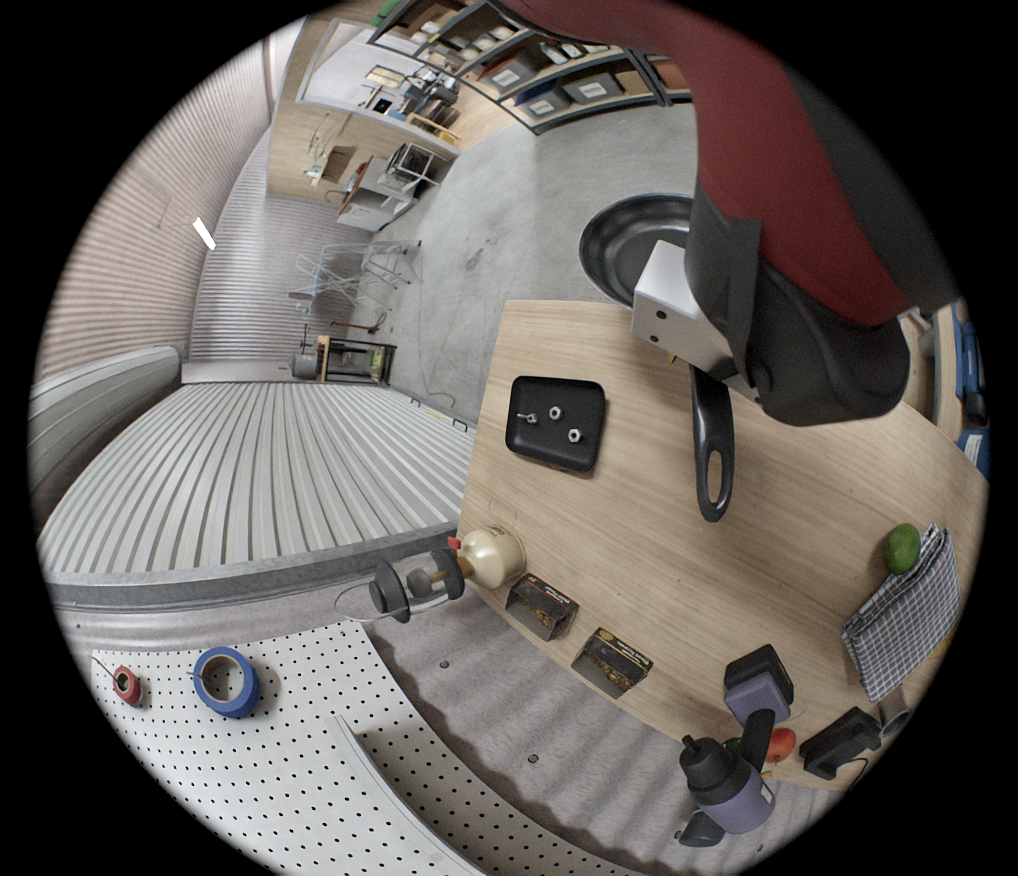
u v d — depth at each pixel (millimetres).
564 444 394
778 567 196
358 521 653
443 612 503
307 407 1485
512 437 452
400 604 301
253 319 3034
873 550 101
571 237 1276
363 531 623
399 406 2024
